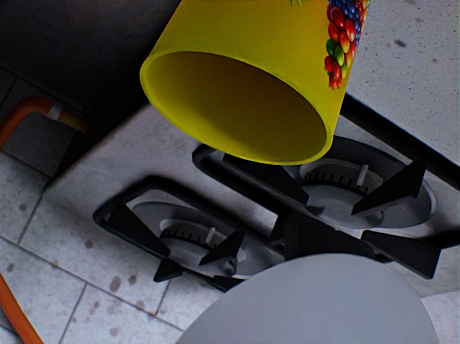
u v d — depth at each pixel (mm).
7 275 1047
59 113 1001
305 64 316
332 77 327
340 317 135
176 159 817
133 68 946
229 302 152
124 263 1118
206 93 383
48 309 1060
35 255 1069
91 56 1014
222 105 385
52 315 1060
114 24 930
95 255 1103
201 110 380
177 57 370
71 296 1077
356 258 152
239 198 844
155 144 805
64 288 1075
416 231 765
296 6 322
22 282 1053
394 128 626
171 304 1132
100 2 900
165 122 756
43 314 1055
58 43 1014
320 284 143
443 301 1340
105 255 1109
